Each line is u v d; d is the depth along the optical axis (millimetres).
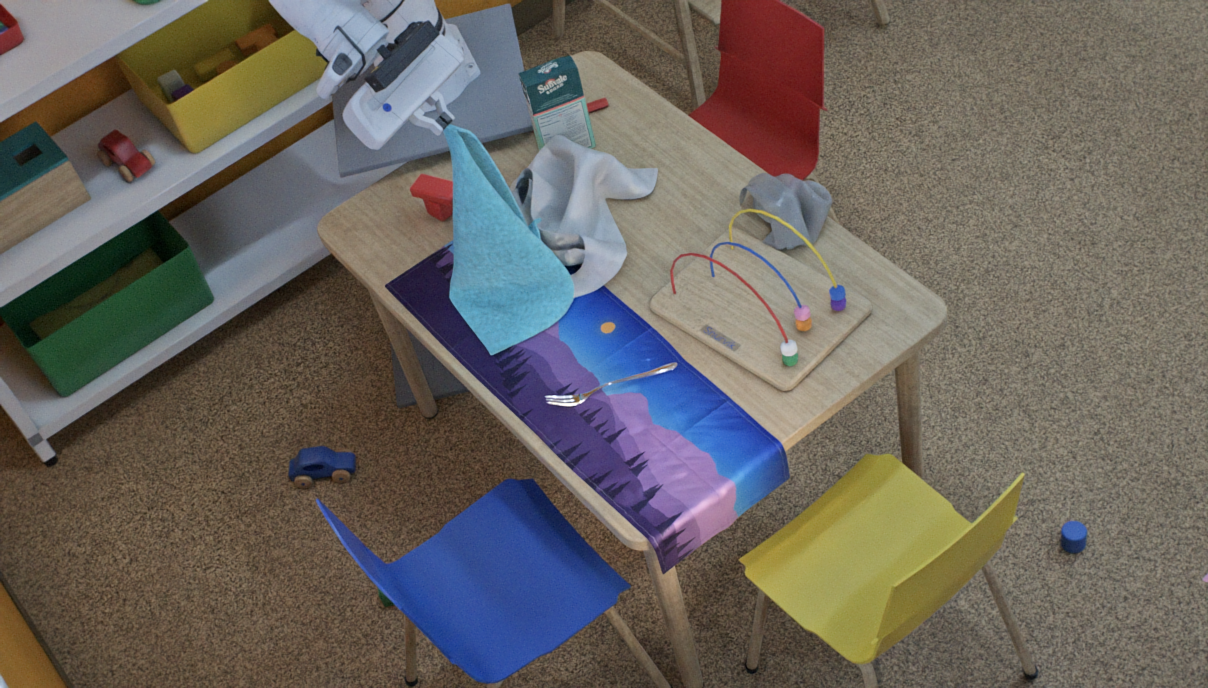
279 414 3243
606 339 2521
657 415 2412
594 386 2464
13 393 3266
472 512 2616
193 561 3054
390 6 2710
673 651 2760
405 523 3023
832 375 2403
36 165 2998
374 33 2309
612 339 2519
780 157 2999
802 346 2425
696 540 2334
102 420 3316
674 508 2303
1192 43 3441
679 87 3636
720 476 2323
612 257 2560
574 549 2542
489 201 2432
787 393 2396
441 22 2799
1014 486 2168
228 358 3362
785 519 2885
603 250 2557
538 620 2477
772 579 2442
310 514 3075
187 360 3379
